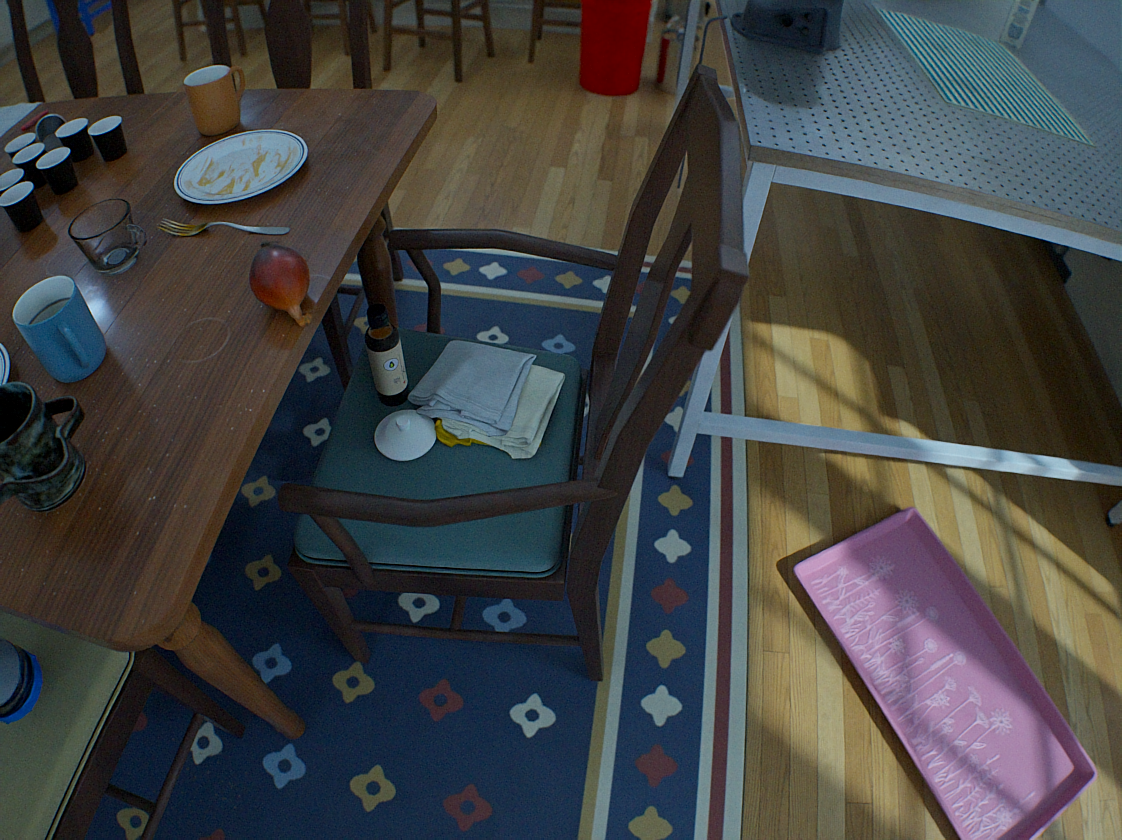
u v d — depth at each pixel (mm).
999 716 1225
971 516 1536
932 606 1386
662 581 1402
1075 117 1158
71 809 679
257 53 3041
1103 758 1152
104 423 642
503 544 916
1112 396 1835
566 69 2915
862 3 1439
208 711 1010
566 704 1235
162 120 1059
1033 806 1102
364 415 1037
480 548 910
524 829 1089
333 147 984
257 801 1076
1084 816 1078
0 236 849
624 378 850
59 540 555
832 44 1166
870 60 1168
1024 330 1990
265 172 925
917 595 1402
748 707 1247
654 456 1597
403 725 1191
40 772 662
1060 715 1188
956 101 1085
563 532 972
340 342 1491
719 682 1272
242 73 1017
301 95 1103
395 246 1034
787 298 1983
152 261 807
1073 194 923
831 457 1627
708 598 1382
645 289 825
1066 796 1095
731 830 1097
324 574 937
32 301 635
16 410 554
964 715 1231
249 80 2827
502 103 2666
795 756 1187
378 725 1187
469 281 1942
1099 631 1342
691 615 1357
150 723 1137
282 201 891
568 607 1357
